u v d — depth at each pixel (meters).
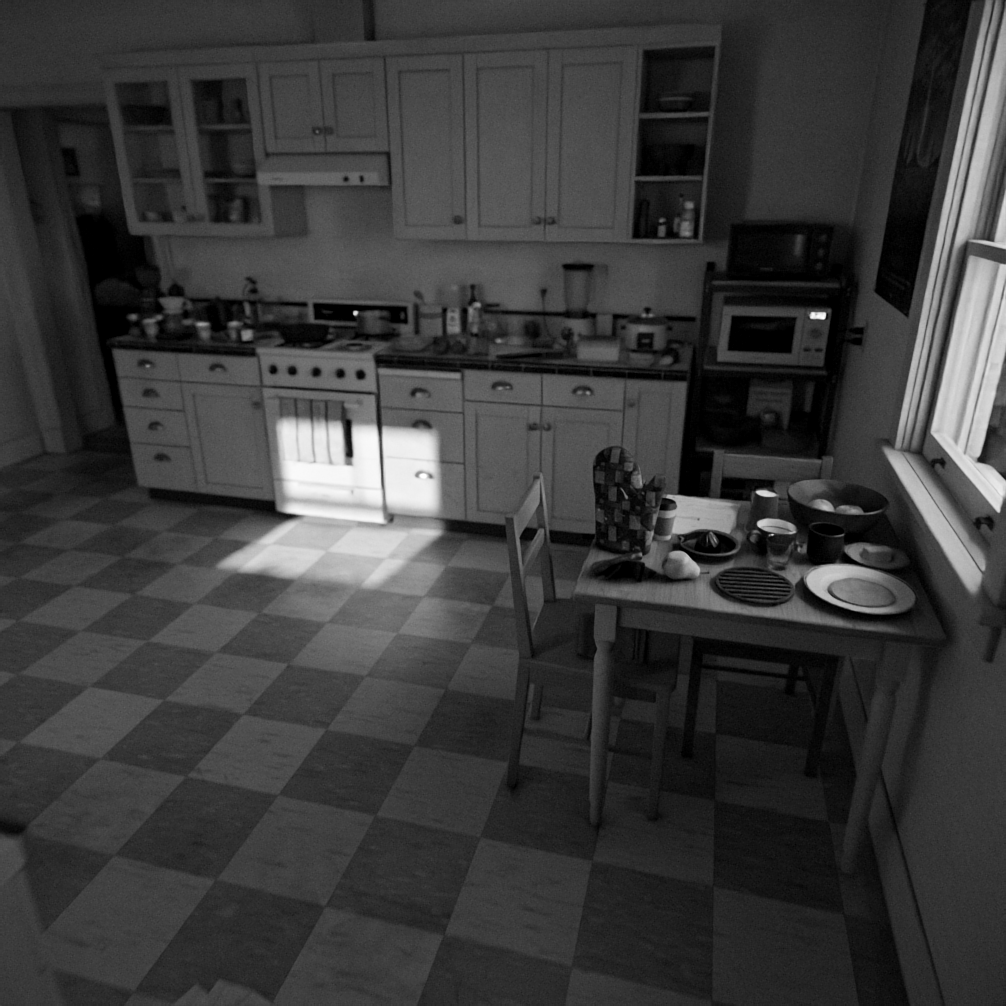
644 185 3.626
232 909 1.900
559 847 2.074
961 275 2.032
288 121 3.640
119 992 1.707
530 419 3.559
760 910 1.894
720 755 2.407
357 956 1.783
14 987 0.944
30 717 2.590
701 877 1.984
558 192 3.435
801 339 3.326
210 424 4.037
